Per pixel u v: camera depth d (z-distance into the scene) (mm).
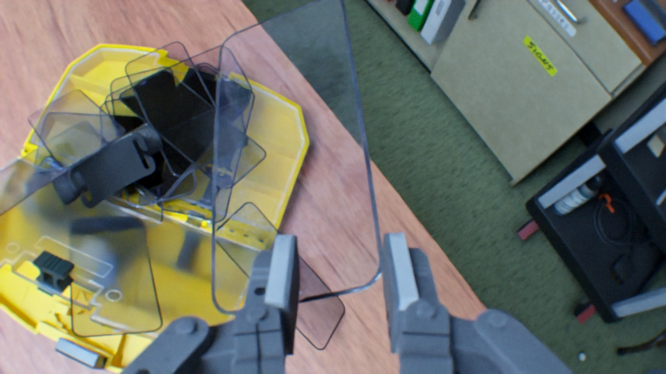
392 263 151
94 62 541
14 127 513
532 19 1090
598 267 1299
